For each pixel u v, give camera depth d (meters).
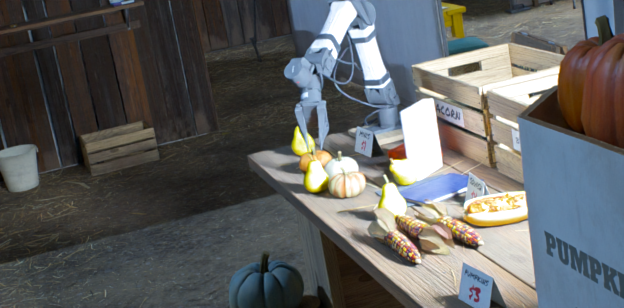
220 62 10.707
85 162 7.544
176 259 5.485
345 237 2.651
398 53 7.559
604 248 1.483
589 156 1.475
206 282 5.108
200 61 7.768
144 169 7.284
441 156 3.125
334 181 2.933
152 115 7.748
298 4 9.721
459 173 2.978
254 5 10.203
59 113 7.566
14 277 5.646
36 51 7.445
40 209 6.788
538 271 1.699
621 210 1.420
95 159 7.324
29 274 5.651
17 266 5.808
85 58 7.546
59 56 7.495
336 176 2.946
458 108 3.073
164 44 7.680
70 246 5.979
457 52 7.268
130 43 7.600
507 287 2.210
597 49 1.539
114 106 7.663
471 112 2.998
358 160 3.267
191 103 7.808
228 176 6.772
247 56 10.770
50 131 7.575
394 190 2.686
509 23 10.057
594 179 1.473
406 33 7.334
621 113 1.465
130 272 5.419
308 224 3.401
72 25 7.480
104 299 5.127
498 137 2.868
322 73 3.122
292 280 3.345
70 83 7.549
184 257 5.492
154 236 5.885
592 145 1.463
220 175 6.825
